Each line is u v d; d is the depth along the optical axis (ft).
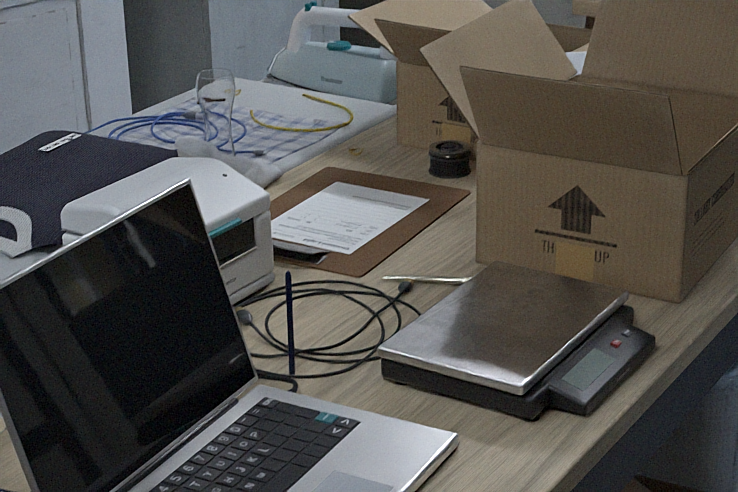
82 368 4.469
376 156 7.382
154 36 11.837
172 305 4.836
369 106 8.111
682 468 7.334
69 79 11.057
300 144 7.557
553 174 5.859
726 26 6.545
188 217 4.956
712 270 6.071
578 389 5.039
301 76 8.561
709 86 6.512
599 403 5.100
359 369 5.359
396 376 5.214
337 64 8.374
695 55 6.572
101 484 4.474
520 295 5.545
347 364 5.396
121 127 7.845
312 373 5.339
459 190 6.910
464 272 6.103
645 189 5.688
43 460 4.296
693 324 5.631
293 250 6.198
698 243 5.863
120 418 4.575
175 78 11.868
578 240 5.906
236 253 5.813
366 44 15.270
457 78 6.064
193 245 4.959
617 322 5.446
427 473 4.652
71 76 11.063
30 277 4.342
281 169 7.275
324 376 5.310
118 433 4.560
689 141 6.627
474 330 5.291
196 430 4.849
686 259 5.754
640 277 5.828
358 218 6.621
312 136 7.664
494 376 4.979
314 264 6.181
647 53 6.667
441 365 5.071
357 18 7.455
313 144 7.569
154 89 12.027
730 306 5.823
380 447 4.758
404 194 6.879
